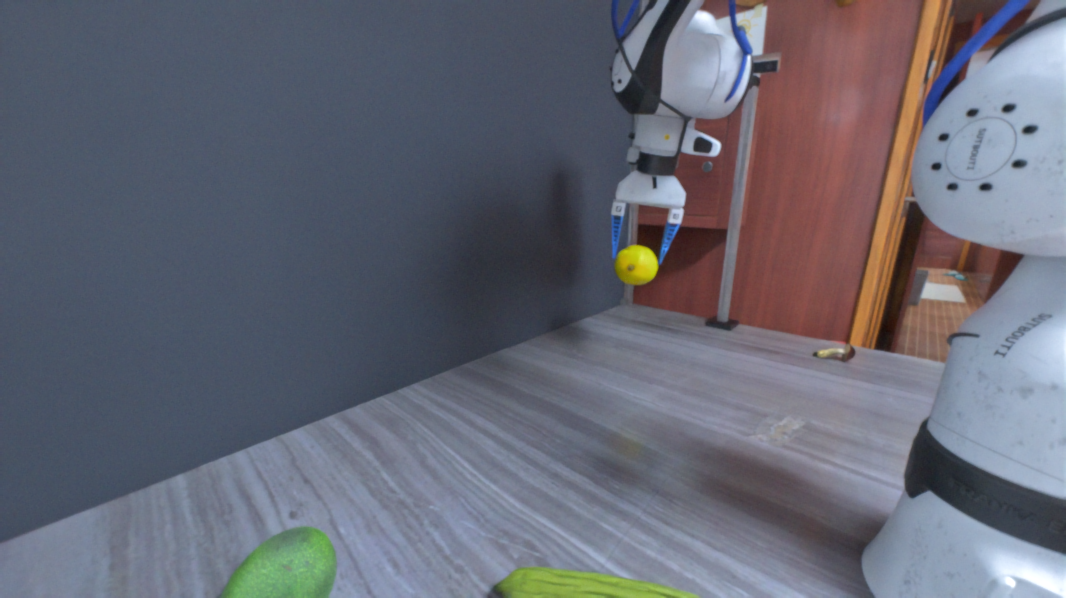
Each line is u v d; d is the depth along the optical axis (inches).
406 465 19.94
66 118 14.81
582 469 19.68
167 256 17.52
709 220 45.01
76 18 14.56
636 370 30.31
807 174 43.46
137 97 16.01
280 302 21.07
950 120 8.77
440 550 15.29
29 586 13.89
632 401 25.93
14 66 13.79
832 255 43.63
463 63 26.34
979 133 8.18
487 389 27.43
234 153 18.56
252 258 19.81
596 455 20.71
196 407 19.26
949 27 63.28
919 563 12.40
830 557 15.03
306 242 21.45
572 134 35.48
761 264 48.15
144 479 18.34
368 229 23.76
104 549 15.30
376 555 15.08
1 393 14.88
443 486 18.55
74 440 16.48
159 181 16.91
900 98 37.77
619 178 42.17
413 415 24.30
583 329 39.01
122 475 17.76
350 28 21.12
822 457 20.59
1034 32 8.34
